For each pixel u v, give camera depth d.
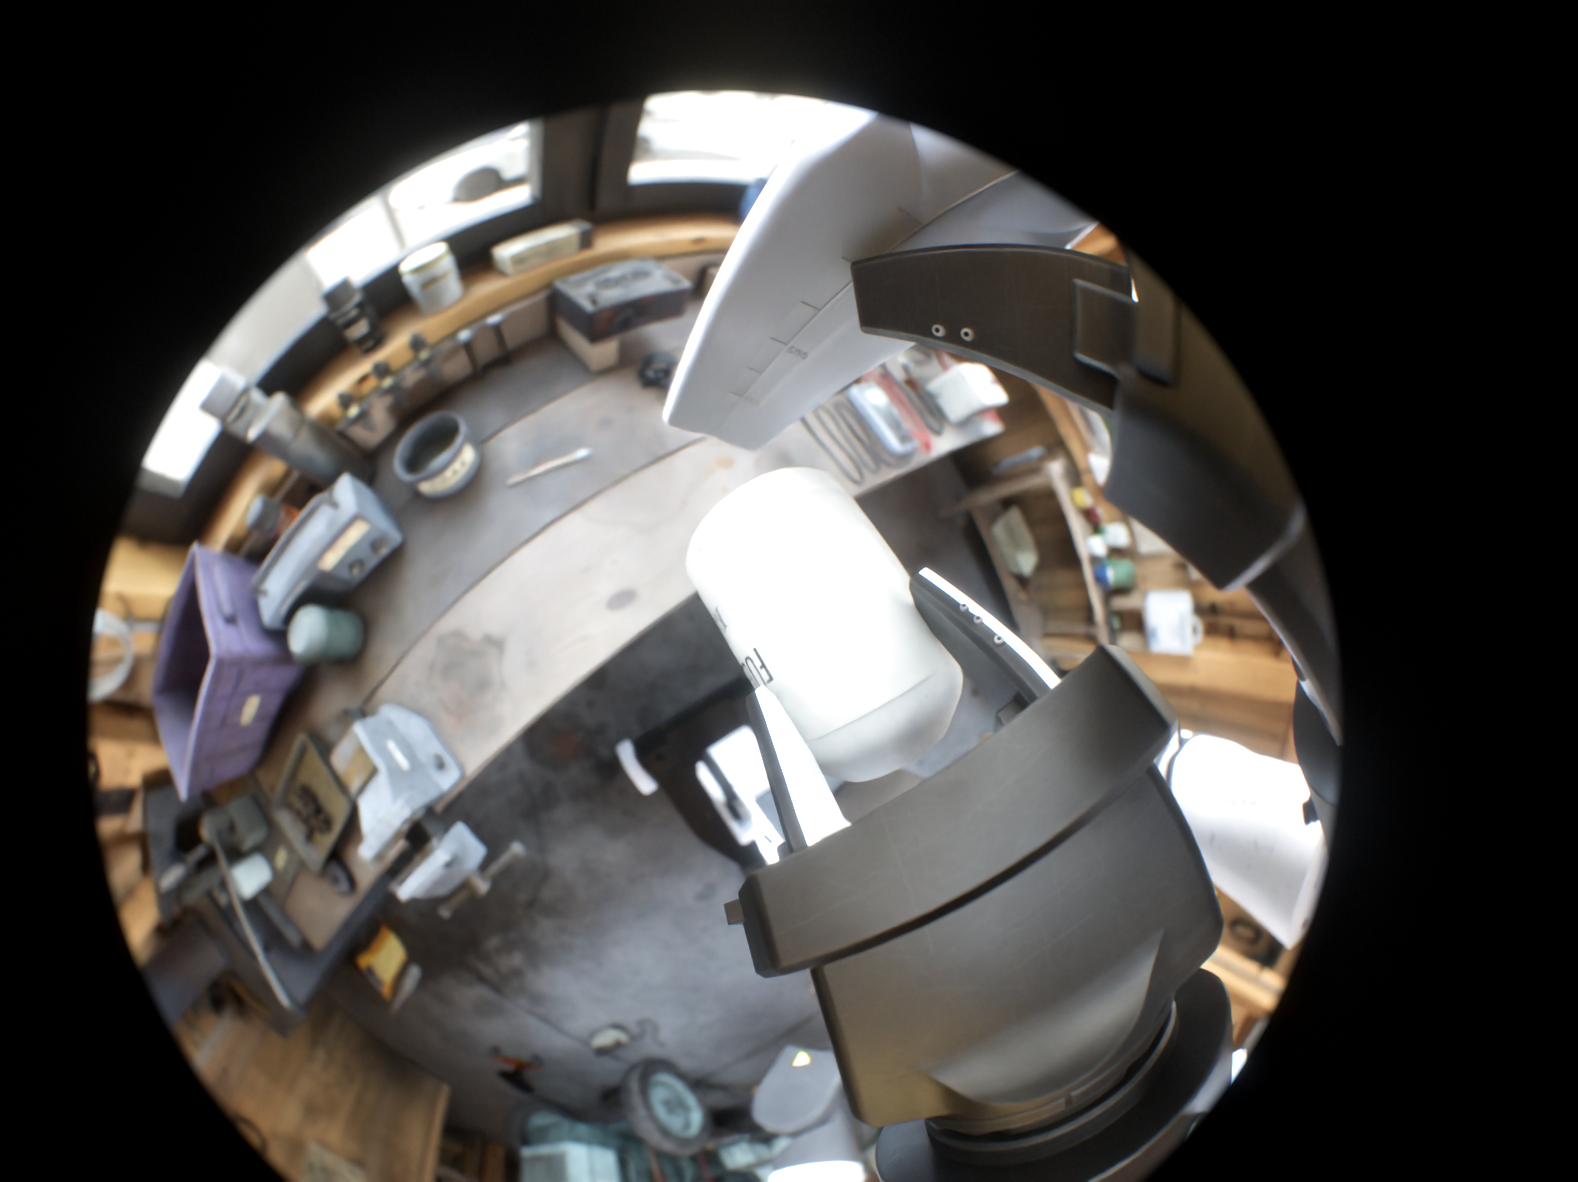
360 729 0.296
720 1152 1.287
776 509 0.105
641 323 0.304
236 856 0.215
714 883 1.516
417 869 0.301
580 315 0.249
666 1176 0.992
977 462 1.391
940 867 0.050
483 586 0.394
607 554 0.431
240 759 0.221
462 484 0.350
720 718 1.204
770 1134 1.521
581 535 0.418
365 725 0.306
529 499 0.389
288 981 0.273
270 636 0.221
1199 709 0.708
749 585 0.115
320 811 0.343
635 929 1.458
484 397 0.327
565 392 0.364
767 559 0.109
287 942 0.349
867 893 0.056
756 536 0.109
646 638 1.288
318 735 0.339
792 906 0.064
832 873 0.062
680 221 0.192
